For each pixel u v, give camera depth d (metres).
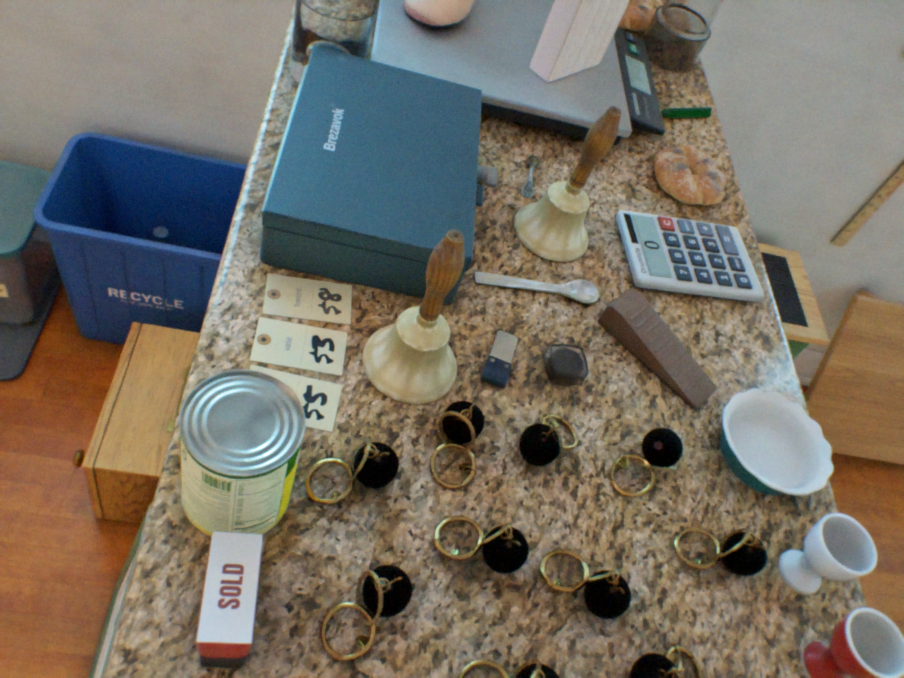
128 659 0.478
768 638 0.601
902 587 1.783
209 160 1.509
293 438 0.485
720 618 0.601
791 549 0.657
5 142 1.543
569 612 0.571
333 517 0.567
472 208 0.706
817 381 1.826
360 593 0.540
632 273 0.802
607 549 0.611
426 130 0.756
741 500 0.674
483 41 0.929
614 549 0.612
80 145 1.463
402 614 0.538
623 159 0.930
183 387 1.328
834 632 0.564
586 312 0.760
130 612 0.495
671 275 0.801
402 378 0.635
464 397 0.662
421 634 0.534
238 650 0.452
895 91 1.404
